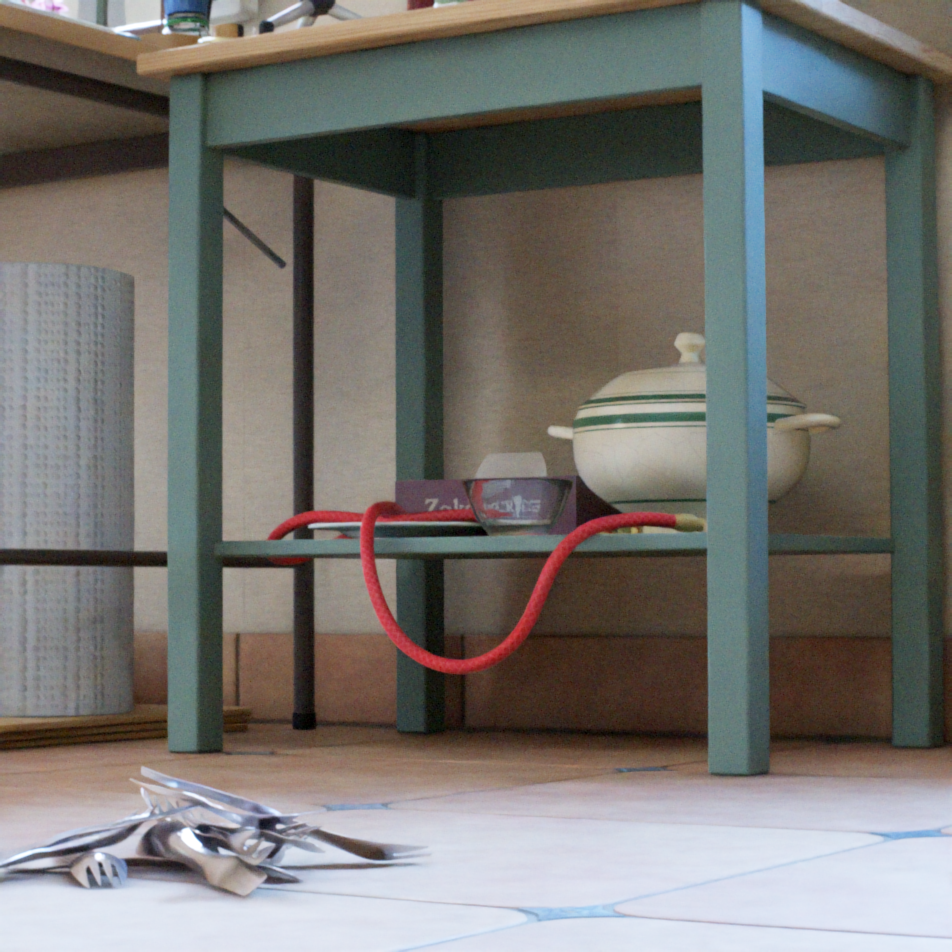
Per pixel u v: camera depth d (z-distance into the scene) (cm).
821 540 236.9
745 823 172.1
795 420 239.0
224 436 309.8
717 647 216.8
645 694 275.7
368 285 298.8
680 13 222.3
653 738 271.0
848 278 265.1
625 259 279.9
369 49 240.7
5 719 262.1
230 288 310.2
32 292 268.5
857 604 263.2
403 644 231.8
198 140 250.3
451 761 237.2
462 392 291.0
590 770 223.9
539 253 286.0
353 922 121.7
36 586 267.1
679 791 199.9
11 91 275.2
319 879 140.0
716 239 218.3
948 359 258.6
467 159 283.1
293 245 294.2
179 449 250.0
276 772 222.6
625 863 147.6
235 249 310.0
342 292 300.8
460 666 228.0
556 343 284.4
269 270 307.0
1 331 267.9
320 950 112.1
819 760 234.2
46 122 294.0
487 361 289.3
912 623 250.7
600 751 250.0
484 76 233.4
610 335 280.6
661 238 277.5
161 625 314.2
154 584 315.1
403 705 283.7
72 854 142.0
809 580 266.3
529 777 215.9
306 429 292.3
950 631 257.4
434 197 285.4
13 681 266.3
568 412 283.2
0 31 245.2
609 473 242.2
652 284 277.9
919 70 251.2
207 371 250.3
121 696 274.3
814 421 238.9
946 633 257.6
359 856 147.0
